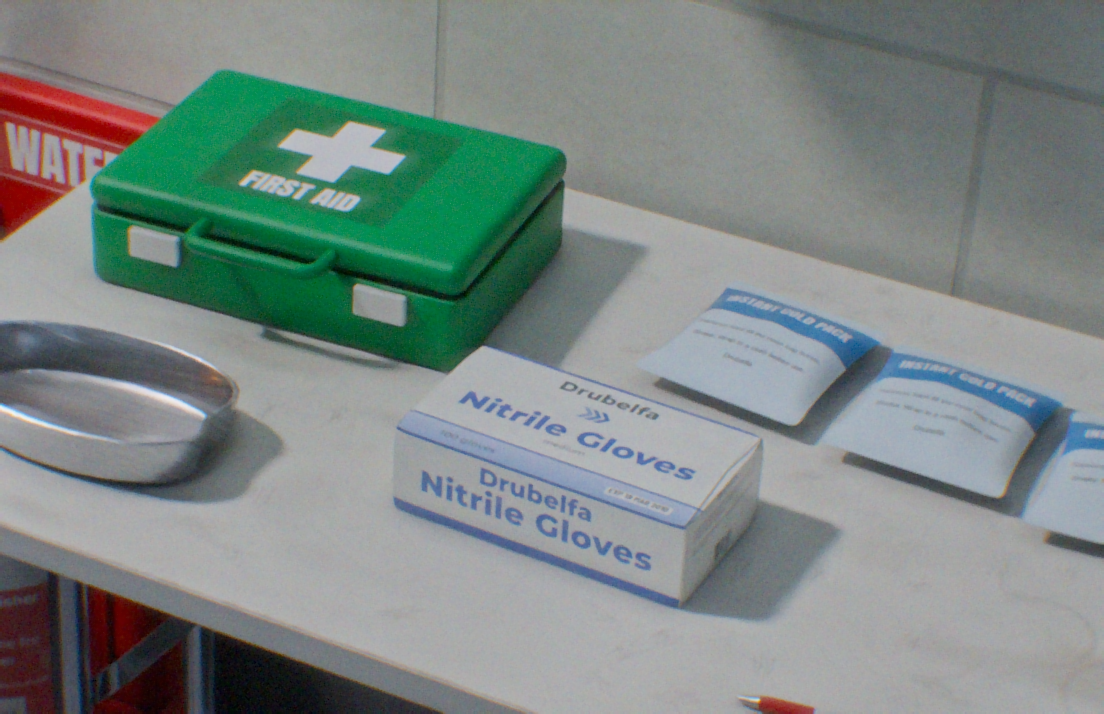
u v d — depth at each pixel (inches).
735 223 86.78
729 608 70.06
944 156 82.37
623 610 69.77
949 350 80.96
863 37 81.71
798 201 85.37
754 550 72.19
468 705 67.02
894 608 70.42
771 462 75.63
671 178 87.05
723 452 71.32
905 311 82.68
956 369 78.11
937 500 74.53
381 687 68.06
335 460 74.64
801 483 74.87
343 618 68.91
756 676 67.83
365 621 68.85
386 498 73.29
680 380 77.68
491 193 80.30
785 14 82.51
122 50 94.56
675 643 68.76
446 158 81.94
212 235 84.01
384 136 82.89
